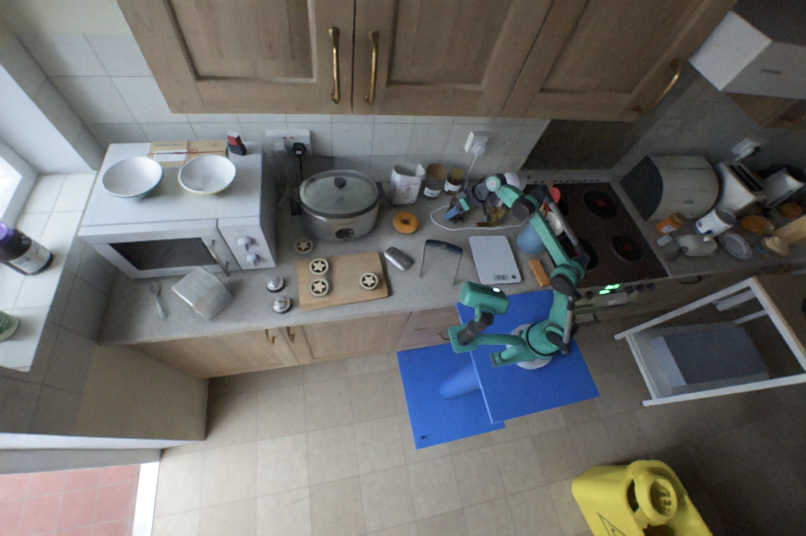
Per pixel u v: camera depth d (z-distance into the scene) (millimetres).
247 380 1748
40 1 677
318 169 1276
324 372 1831
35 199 886
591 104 833
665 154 1595
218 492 1487
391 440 1712
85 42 763
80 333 858
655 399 1920
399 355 1933
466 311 1117
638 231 1498
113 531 1355
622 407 1993
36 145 855
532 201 771
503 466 1730
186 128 1017
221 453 1565
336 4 541
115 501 1407
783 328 1330
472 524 1578
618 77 774
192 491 1472
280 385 1762
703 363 1952
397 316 1274
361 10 556
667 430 1962
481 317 619
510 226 1373
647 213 1509
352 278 1122
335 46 569
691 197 1488
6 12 679
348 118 1099
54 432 741
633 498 1437
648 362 2011
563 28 645
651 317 2370
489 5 586
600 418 1938
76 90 853
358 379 1841
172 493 1456
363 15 564
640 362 2020
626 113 881
